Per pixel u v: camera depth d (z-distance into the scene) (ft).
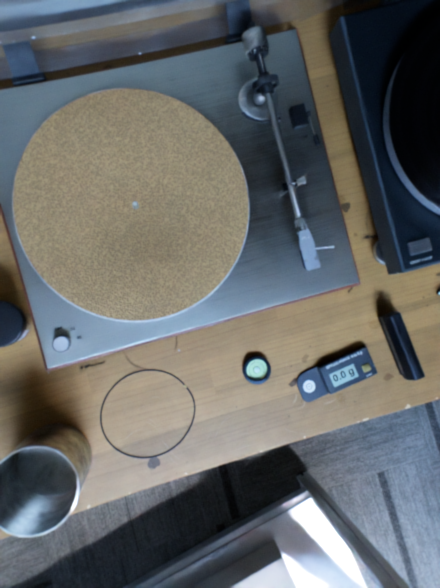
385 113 2.299
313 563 4.880
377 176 2.351
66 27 2.321
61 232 2.082
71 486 2.370
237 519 5.296
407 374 2.459
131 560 5.166
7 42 2.291
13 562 5.040
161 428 2.432
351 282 2.311
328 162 2.318
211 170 2.159
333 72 2.564
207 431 2.457
